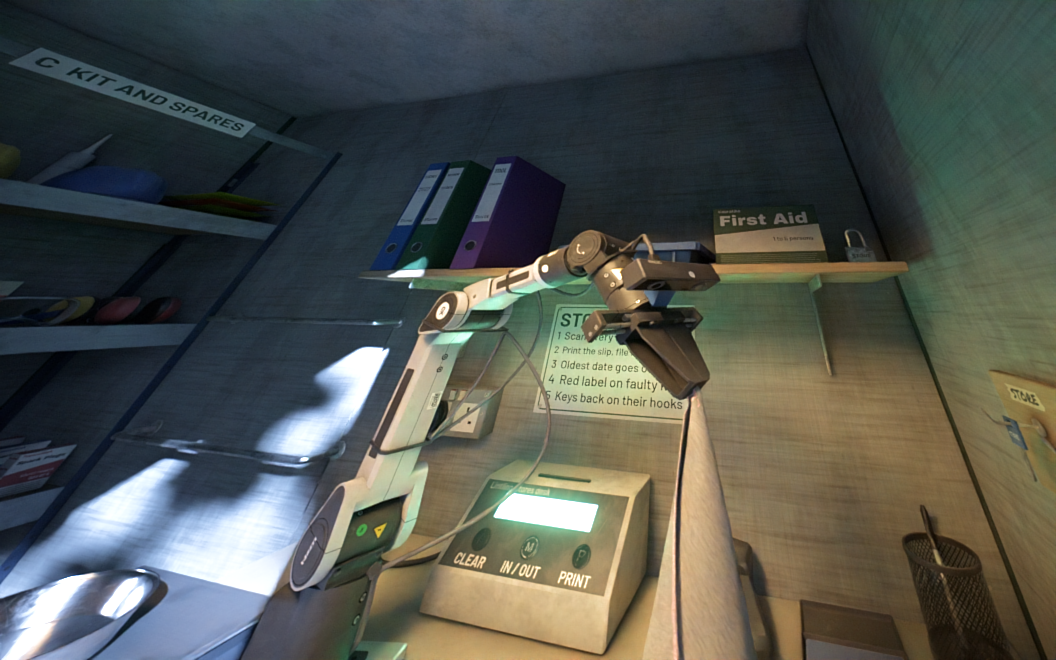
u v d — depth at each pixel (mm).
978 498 492
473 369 754
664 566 234
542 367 726
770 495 538
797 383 617
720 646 200
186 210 991
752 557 487
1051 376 316
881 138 634
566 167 1074
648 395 652
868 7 591
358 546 381
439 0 1019
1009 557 440
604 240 454
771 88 1095
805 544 499
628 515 488
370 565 385
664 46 1188
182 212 983
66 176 913
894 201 623
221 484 719
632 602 459
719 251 672
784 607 453
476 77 1358
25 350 751
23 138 1035
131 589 363
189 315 1029
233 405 822
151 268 1199
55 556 702
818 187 846
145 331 895
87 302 969
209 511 692
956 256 444
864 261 562
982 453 463
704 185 922
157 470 765
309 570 357
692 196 909
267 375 851
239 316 982
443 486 635
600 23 1095
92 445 836
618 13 1057
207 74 1357
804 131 962
